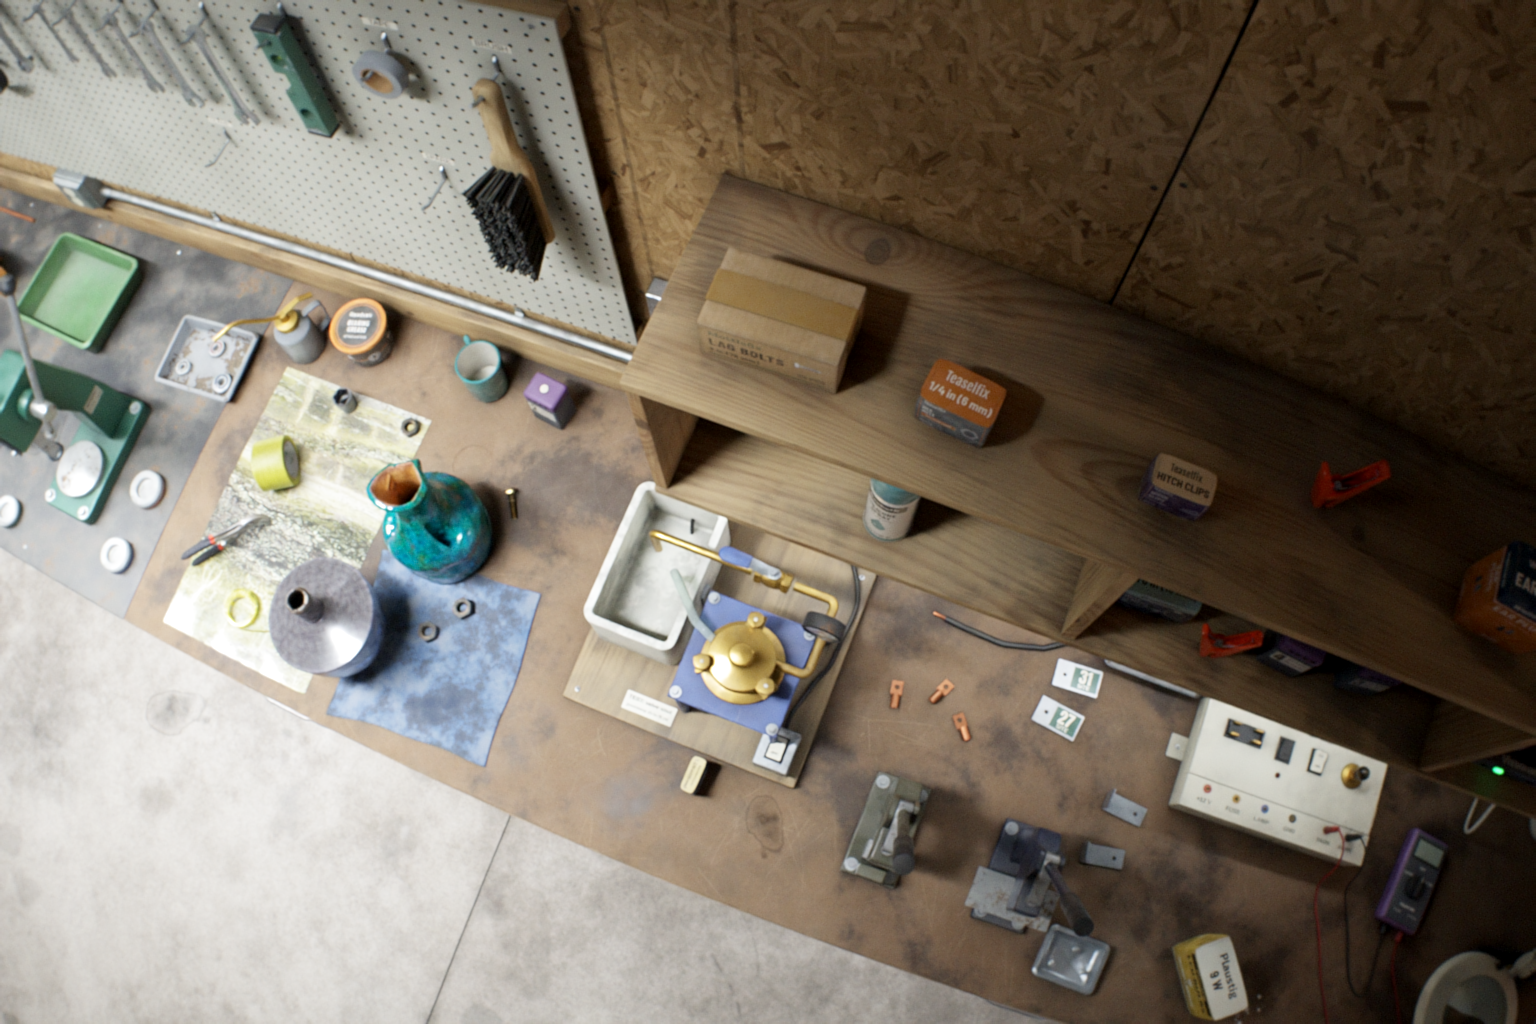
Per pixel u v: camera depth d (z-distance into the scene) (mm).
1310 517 1150
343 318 1976
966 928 1743
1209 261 1075
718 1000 2558
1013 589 1471
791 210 1259
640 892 2634
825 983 2568
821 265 1238
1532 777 1349
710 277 1235
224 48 1296
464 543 1808
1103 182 1034
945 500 1162
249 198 1757
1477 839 1755
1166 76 865
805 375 1172
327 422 2004
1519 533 1142
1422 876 1706
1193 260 1085
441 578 1858
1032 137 1016
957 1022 2535
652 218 1437
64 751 2722
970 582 1474
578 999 2558
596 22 1083
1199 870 1760
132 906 2602
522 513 1950
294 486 1968
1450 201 832
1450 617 1115
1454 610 1117
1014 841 1769
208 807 2685
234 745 2734
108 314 2028
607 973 2577
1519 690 1089
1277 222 973
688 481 1517
